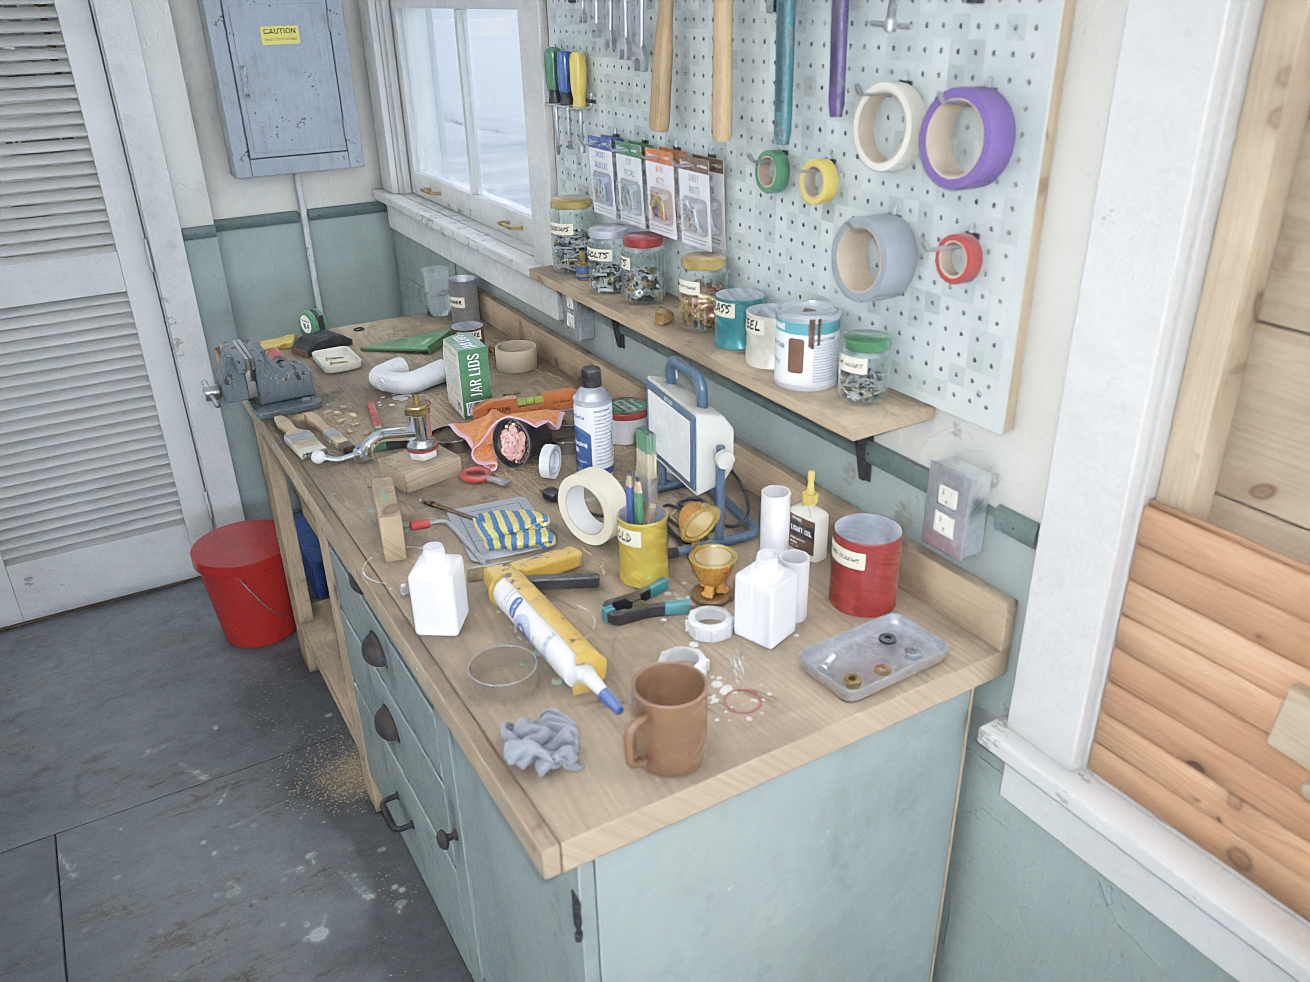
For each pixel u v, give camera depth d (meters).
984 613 1.286
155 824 2.281
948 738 1.346
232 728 2.575
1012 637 1.283
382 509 1.500
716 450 1.459
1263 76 0.886
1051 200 1.079
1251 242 0.929
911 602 1.385
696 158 1.533
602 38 1.756
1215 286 0.968
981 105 1.046
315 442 1.883
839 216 1.340
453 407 2.068
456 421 2.001
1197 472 1.031
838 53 1.219
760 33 1.389
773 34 1.366
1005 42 1.054
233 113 2.774
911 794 1.351
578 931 1.117
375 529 1.604
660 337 1.600
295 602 2.679
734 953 1.280
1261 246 0.939
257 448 3.172
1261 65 0.885
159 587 3.191
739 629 1.312
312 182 3.030
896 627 1.323
